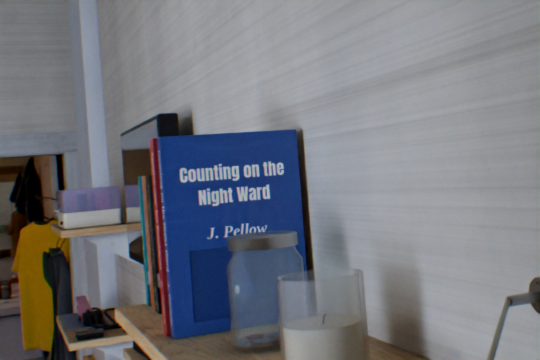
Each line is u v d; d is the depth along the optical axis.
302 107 1.038
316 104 0.992
